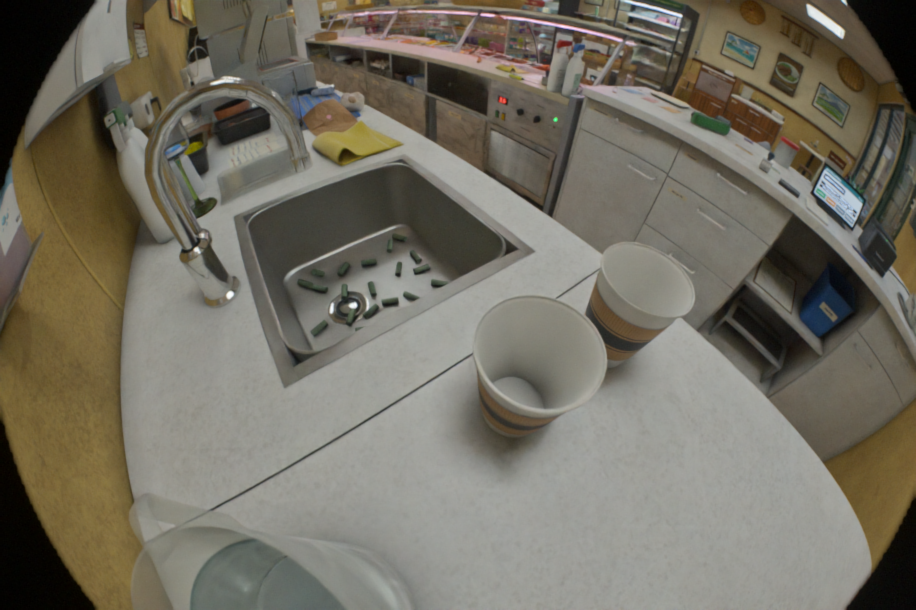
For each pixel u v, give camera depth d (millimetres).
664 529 213
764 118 2406
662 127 1003
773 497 215
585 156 1387
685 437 267
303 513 211
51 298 150
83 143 230
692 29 3389
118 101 316
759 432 265
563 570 196
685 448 260
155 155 196
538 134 1532
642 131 1094
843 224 704
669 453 257
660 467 249
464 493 235
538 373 280
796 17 1799
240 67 728
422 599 180
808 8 1134
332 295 543
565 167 1546
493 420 237
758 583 159
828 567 131
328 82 3610
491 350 249
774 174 843
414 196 602
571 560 201
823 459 840
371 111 780
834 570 121
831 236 639
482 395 220
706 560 188
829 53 1711
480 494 235
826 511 185
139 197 331
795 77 2559
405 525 216
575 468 250
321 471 236
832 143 2574
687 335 348
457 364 313
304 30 4053
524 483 242
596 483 242
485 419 269
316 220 548
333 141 562
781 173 881
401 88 2316
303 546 105
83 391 173
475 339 202
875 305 556
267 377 285
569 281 393
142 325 305
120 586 77
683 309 237
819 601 99
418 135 666
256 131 691
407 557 200
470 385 297
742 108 2569
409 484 237
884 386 529
